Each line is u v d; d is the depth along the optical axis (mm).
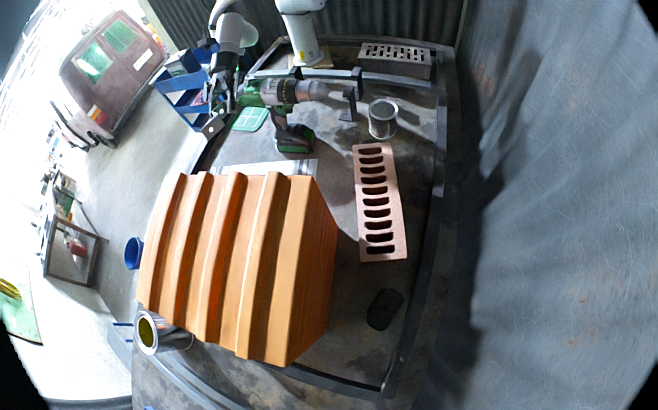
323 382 346
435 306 406
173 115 2116
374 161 479
